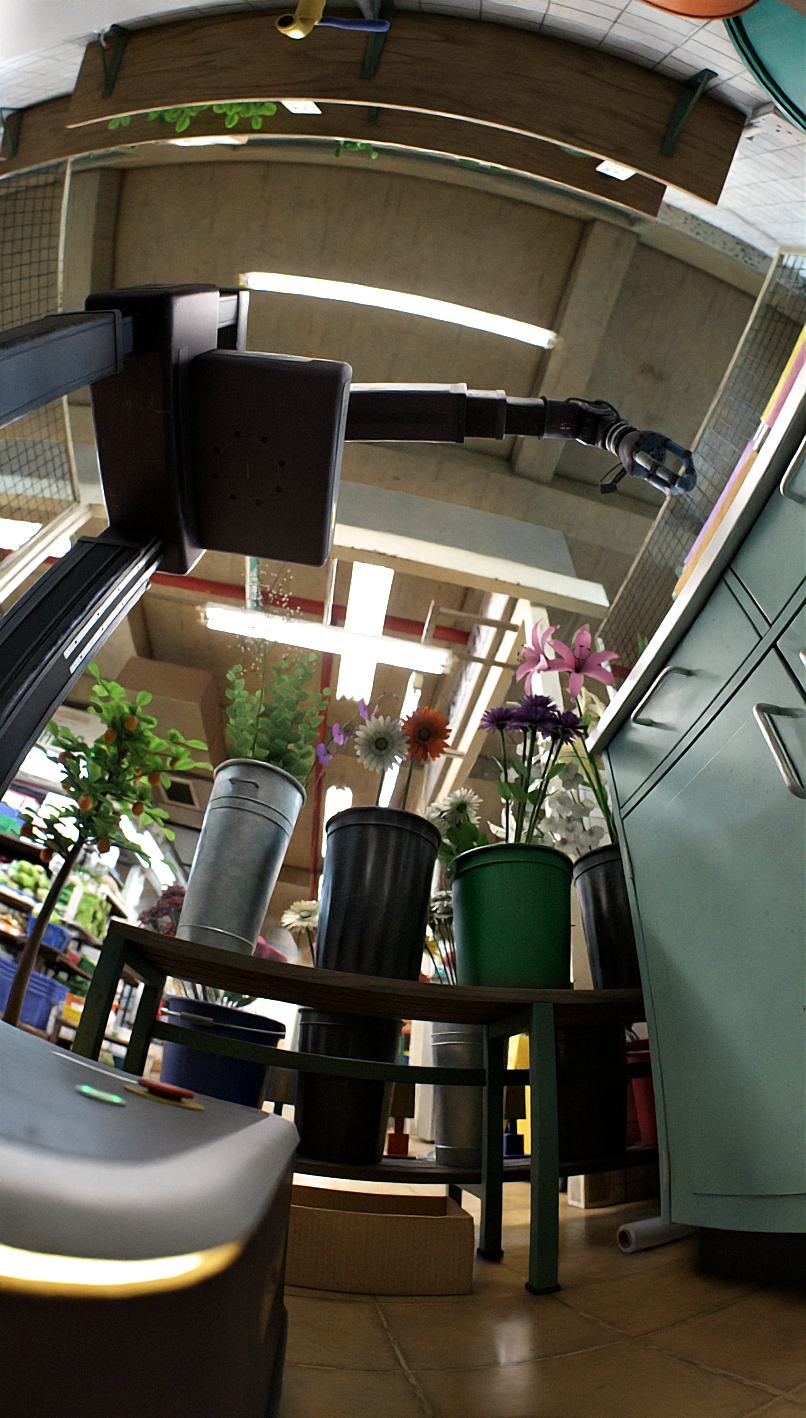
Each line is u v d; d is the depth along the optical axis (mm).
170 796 4823
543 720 819
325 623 2325
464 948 712
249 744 867
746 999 395
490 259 2186
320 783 4840
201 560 3569
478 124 719
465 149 765
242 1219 68
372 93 489
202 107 554
